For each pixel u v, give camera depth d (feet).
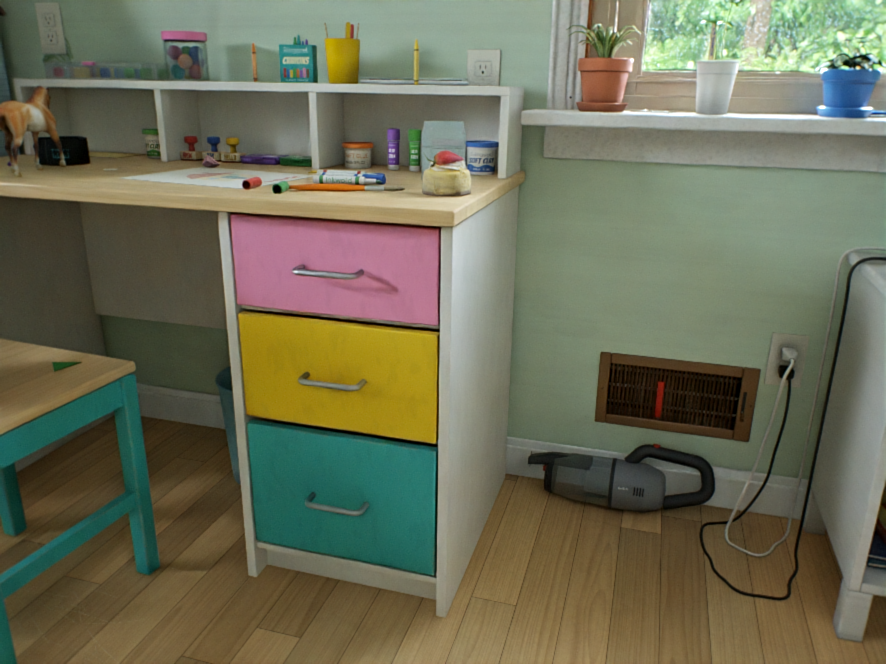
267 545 4.446
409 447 3.914
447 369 3.701
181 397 6.454
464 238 3.697
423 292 3.609
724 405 5.142
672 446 5.345
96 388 3.940
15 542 4.810
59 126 5.723
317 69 4.983
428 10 4.895
